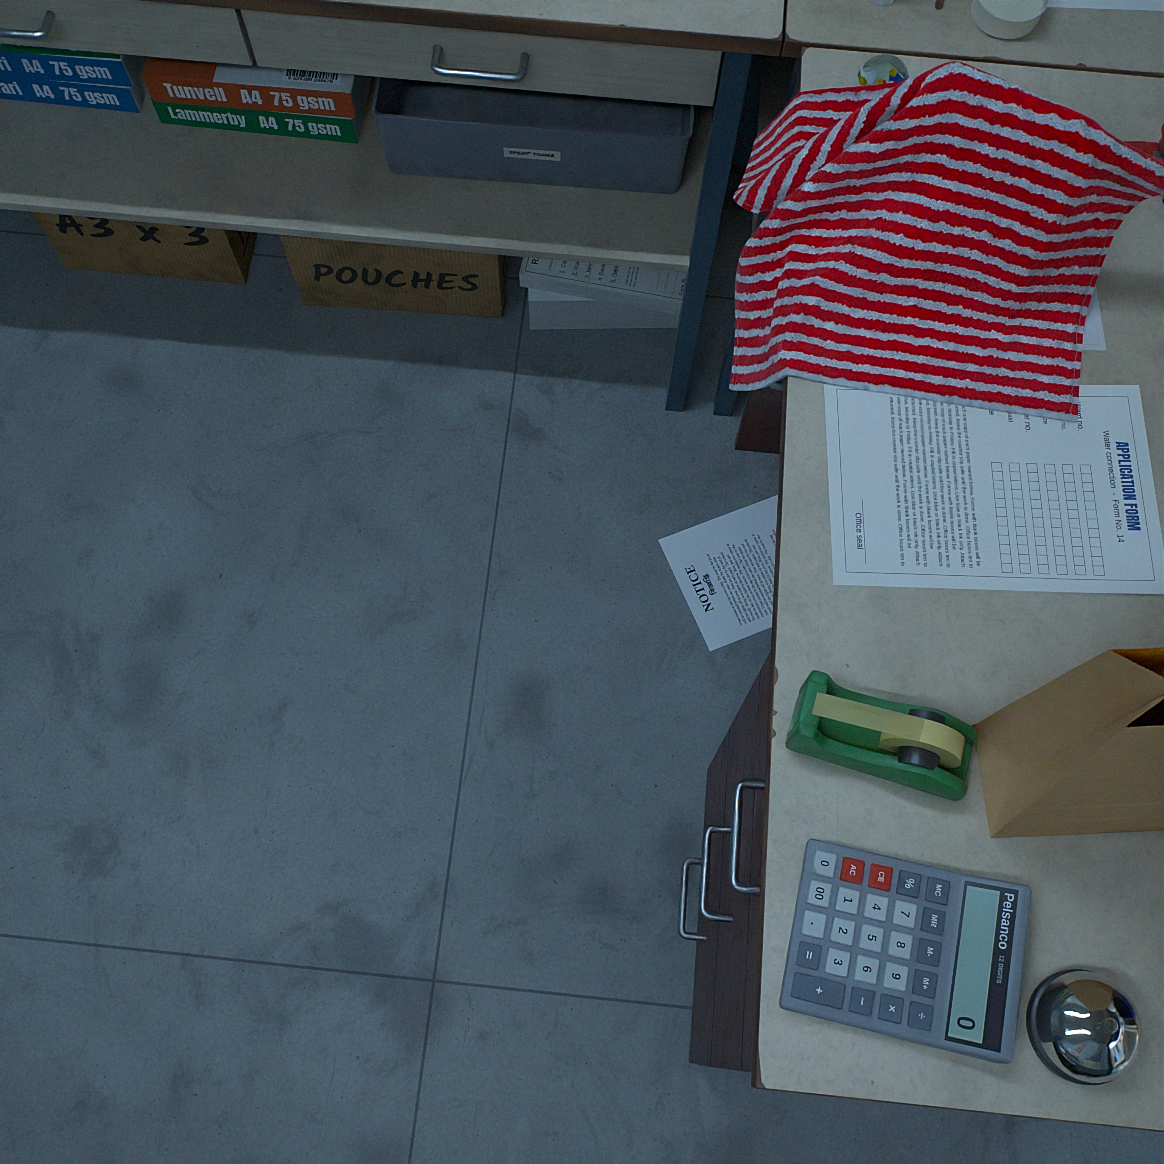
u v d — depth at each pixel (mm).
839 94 1261
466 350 2180
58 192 1781
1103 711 851
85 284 2218
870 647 1069
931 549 1102
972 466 1131
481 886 1853
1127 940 985
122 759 1914
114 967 1805
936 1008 948
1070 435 1144
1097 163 1040
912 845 1009
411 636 1991
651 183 1768
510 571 2033
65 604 2002
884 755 997
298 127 1798
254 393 2144
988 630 1076
